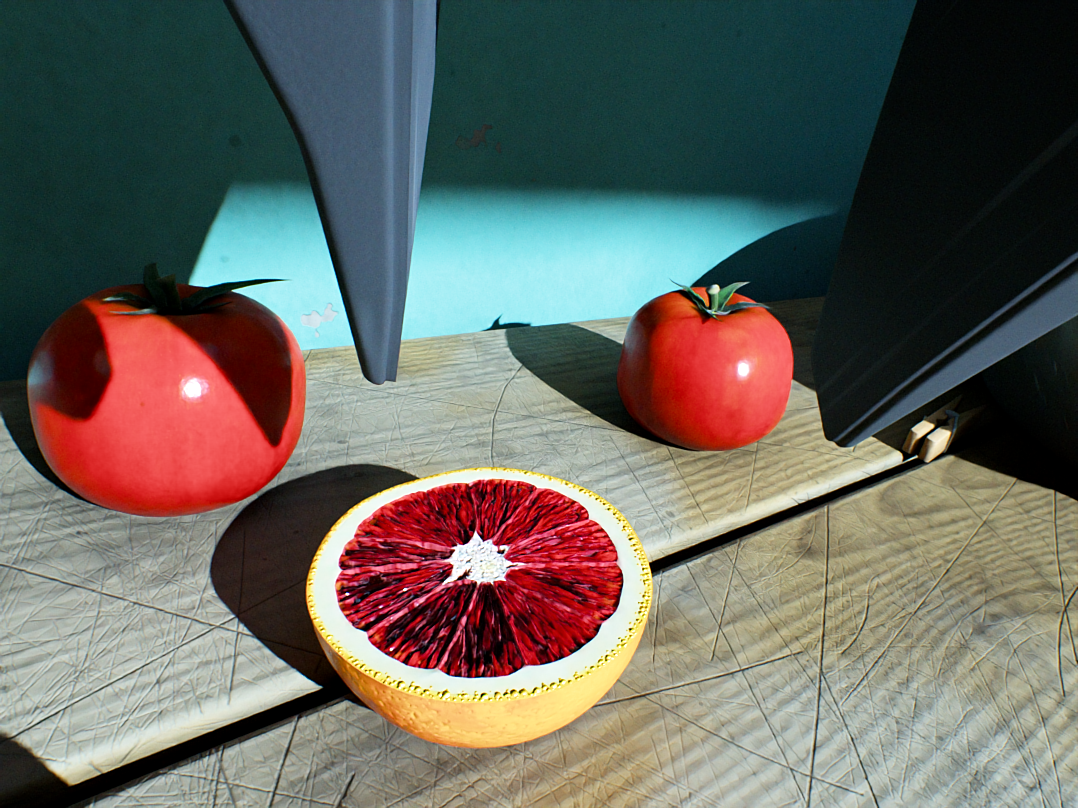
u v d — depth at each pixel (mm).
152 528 189
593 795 149
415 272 326
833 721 179
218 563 183
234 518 198
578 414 287
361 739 150
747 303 275
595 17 321
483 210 332
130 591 170
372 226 51
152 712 146
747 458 284
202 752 142
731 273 463
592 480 249
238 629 167
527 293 371
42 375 170
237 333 182
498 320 367
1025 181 59
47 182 231
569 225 366
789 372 270
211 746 152
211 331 178
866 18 428
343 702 156
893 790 165
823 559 236
